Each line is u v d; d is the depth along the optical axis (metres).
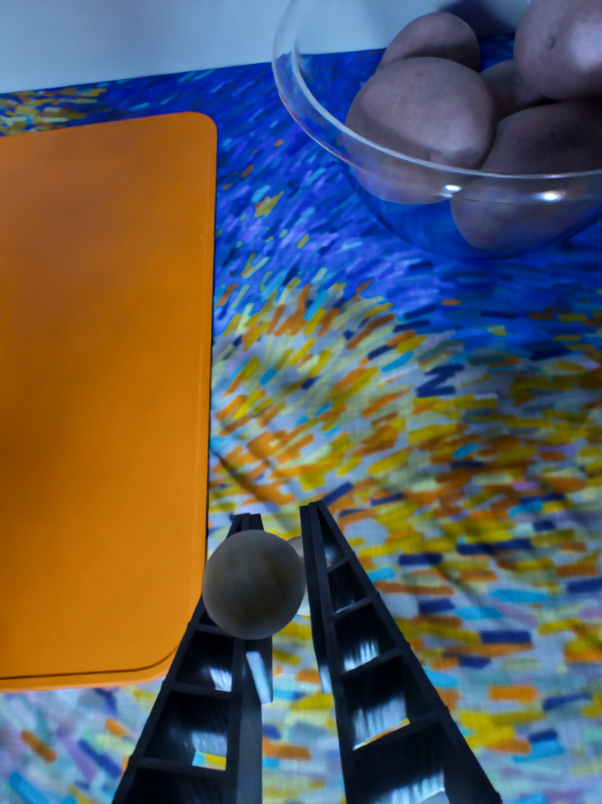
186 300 0.325
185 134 0.403
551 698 0.211
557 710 0.208
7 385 0.310
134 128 0.413
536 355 0.283
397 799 0.063
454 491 0.254
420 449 0.265
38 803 0.213
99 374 0.306
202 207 0.363
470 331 0.295
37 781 0.216
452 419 0.271
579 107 0.258
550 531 0.240
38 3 0.398
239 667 0.070
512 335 0.291
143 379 0.301
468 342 0.292
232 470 0.271
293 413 0.283
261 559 0.056
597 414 0.264
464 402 0.275
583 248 0.313
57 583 0.252
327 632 0.073
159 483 0.270
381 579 0.238
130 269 0.343
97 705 0.227
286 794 0.205
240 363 0.301
